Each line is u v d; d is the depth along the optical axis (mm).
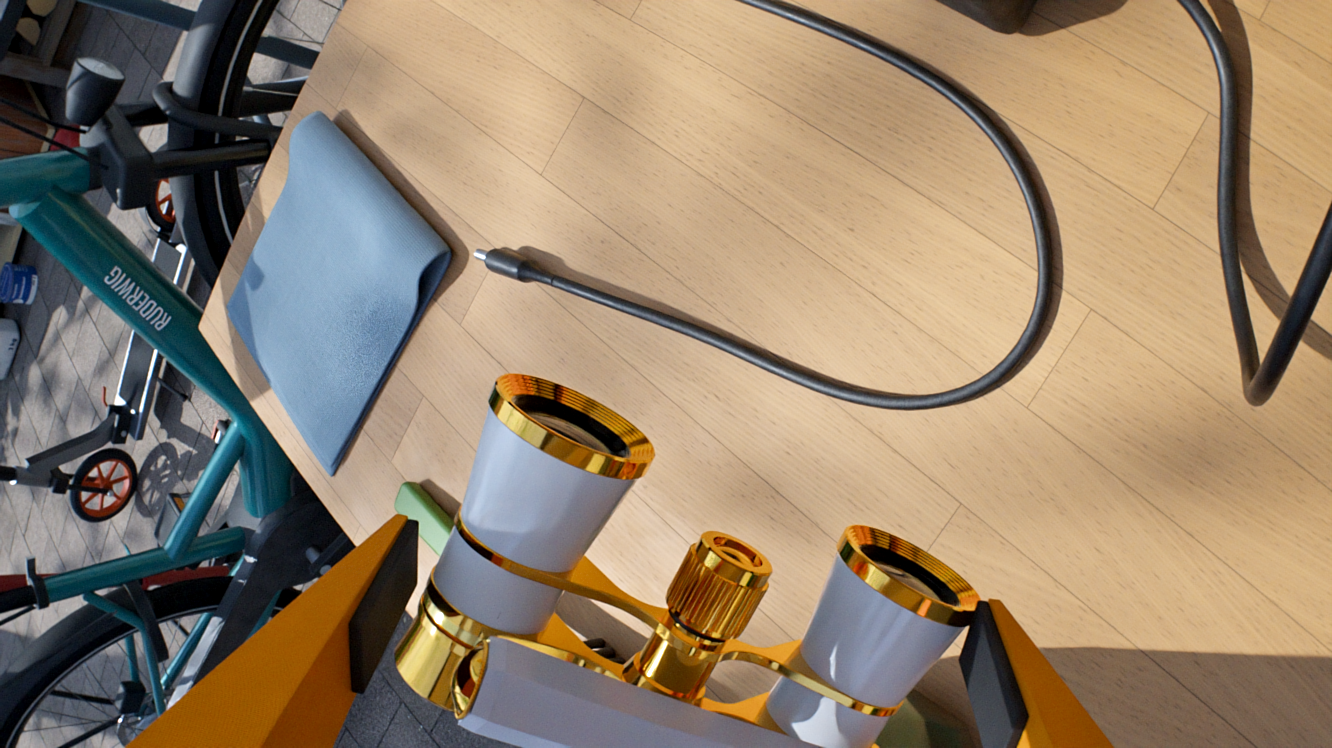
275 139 965
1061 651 346
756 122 425
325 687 131
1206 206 326
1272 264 312
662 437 441
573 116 478
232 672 118
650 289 449
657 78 454
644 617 168
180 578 1809
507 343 491
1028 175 359
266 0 913
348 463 550
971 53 376
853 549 173
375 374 535
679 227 443
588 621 457
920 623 167
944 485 374
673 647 166
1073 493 348
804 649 180
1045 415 355
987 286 369
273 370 581
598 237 466
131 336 2139
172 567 1265
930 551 375
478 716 144
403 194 539
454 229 516
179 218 1003
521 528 160
